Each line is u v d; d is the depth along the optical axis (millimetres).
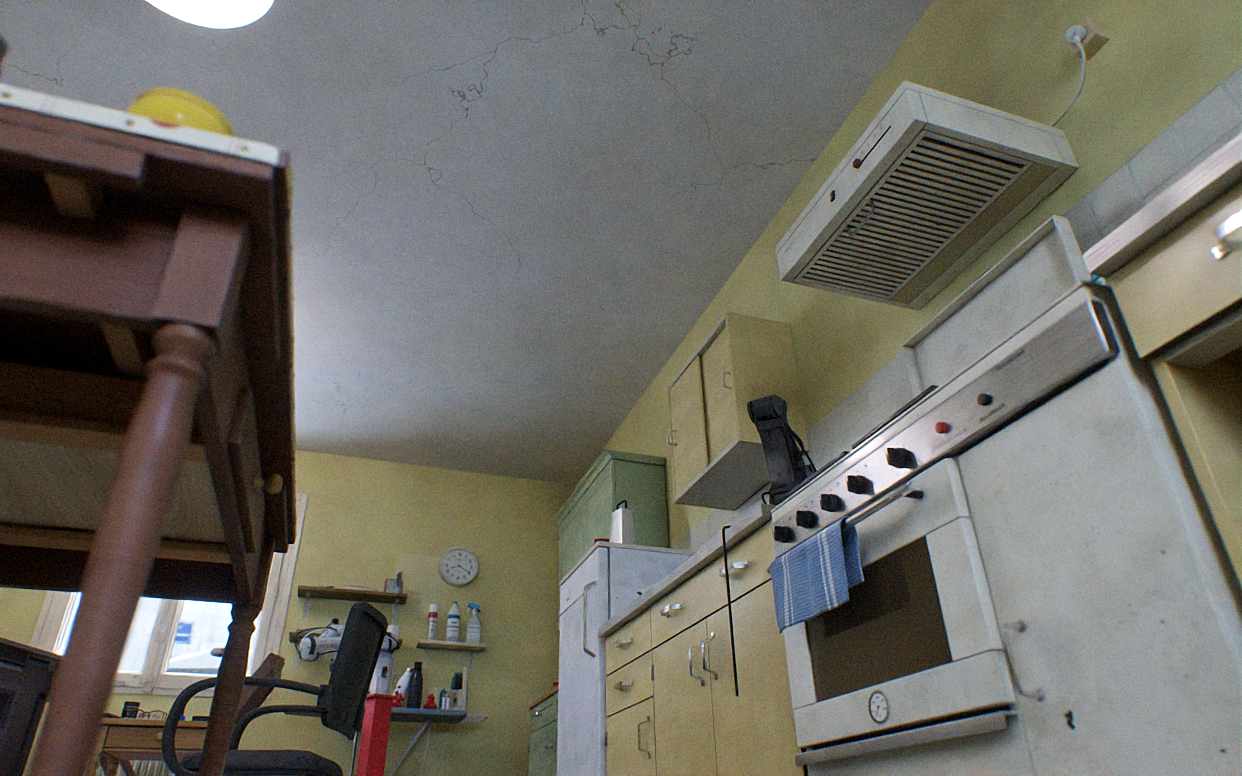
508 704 4981
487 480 5652
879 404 2505
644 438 4571
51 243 714
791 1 2544
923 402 1406
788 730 1680
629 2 2543
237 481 1054
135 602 605
